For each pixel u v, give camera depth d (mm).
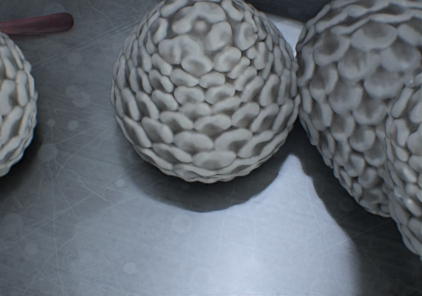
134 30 518
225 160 508
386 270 558
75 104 595
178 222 568
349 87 501
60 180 577
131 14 616
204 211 570
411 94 412
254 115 494
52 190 575
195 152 507
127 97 505
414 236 436
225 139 497
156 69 475
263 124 504
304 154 583
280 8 610
